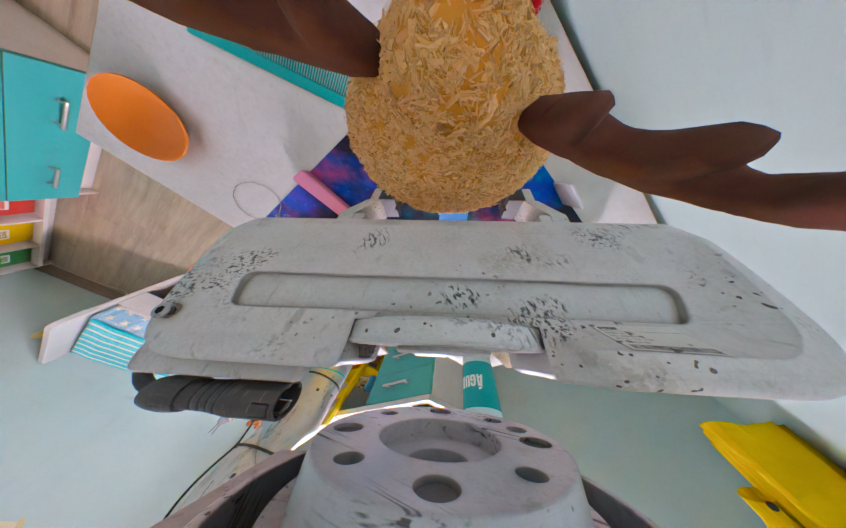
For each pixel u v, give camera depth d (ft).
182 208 3.791
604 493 0.168
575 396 3.119
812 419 0.967
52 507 3.525
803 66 0.289
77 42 2.486
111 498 3.896
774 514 1.018
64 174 3.099
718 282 0.199
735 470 1.946
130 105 0.671
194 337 0.182
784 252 0.500
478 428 0.197
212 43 0.562
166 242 4.337
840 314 0.502
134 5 0.538
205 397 0.183
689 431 2.275
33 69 2.101
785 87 0.315
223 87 0.628
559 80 0.193
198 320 0.193
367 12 0.510
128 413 4.572
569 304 0.202
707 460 2.070
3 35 2.000
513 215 0.399
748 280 0.191
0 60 1.946
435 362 3.176
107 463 4.074
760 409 1.425
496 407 1.024
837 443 0.945
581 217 0.776
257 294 0.220
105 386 4.586
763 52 0.308
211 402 0.180
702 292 0.197
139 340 3.744
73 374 4.415
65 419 4.062
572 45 0.549
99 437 4.181
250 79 0.610
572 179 0.699
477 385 1.116
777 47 0.295
